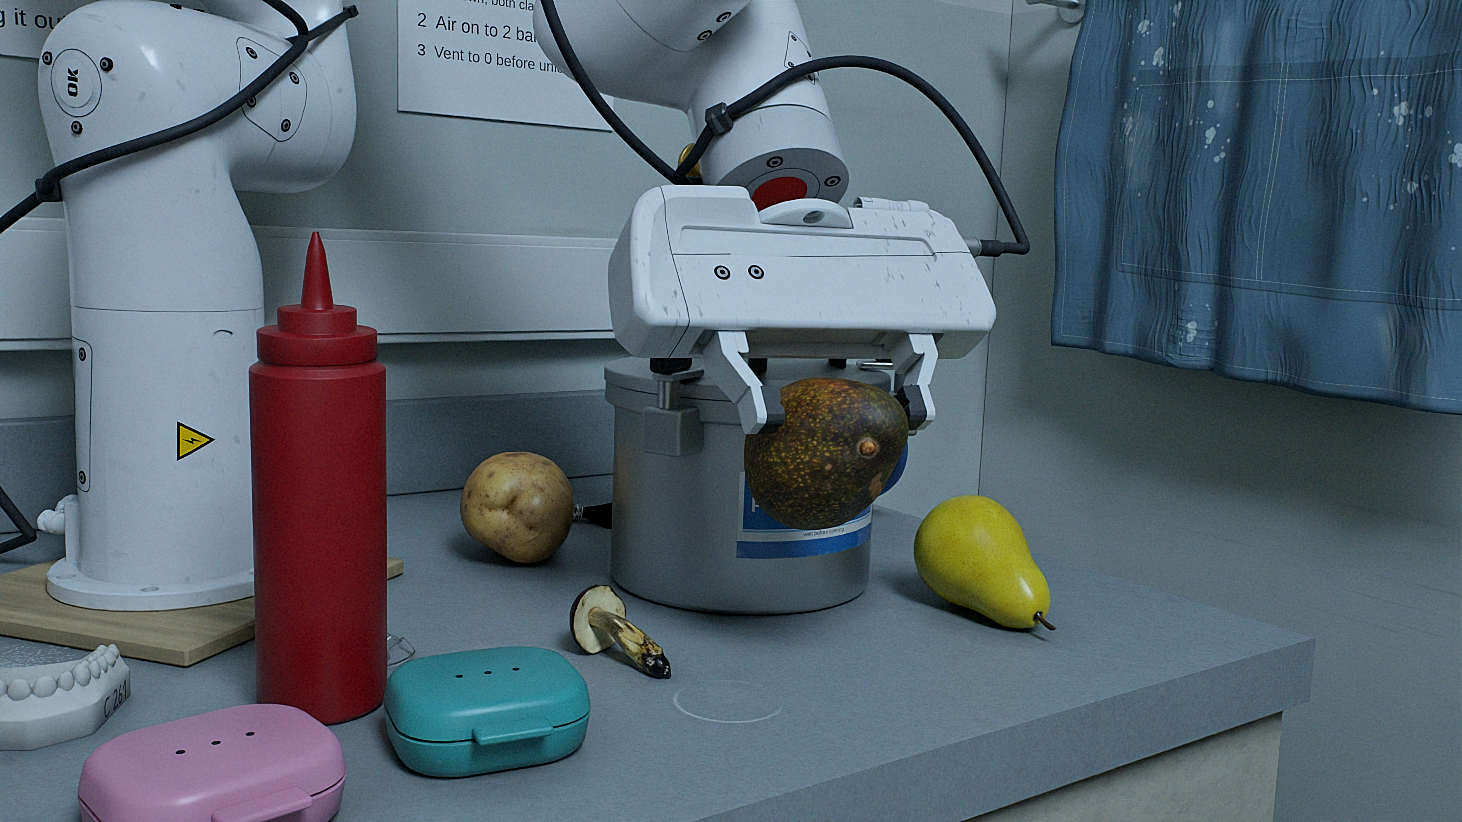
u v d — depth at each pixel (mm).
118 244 627
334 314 507
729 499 688
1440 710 997
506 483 761
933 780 532
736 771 499
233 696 558
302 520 507
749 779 493
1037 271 1308
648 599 718
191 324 642
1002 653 655
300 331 504
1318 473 1068
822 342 618
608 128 1053
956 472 1368
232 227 653
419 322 950
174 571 654
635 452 716
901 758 518
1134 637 692
